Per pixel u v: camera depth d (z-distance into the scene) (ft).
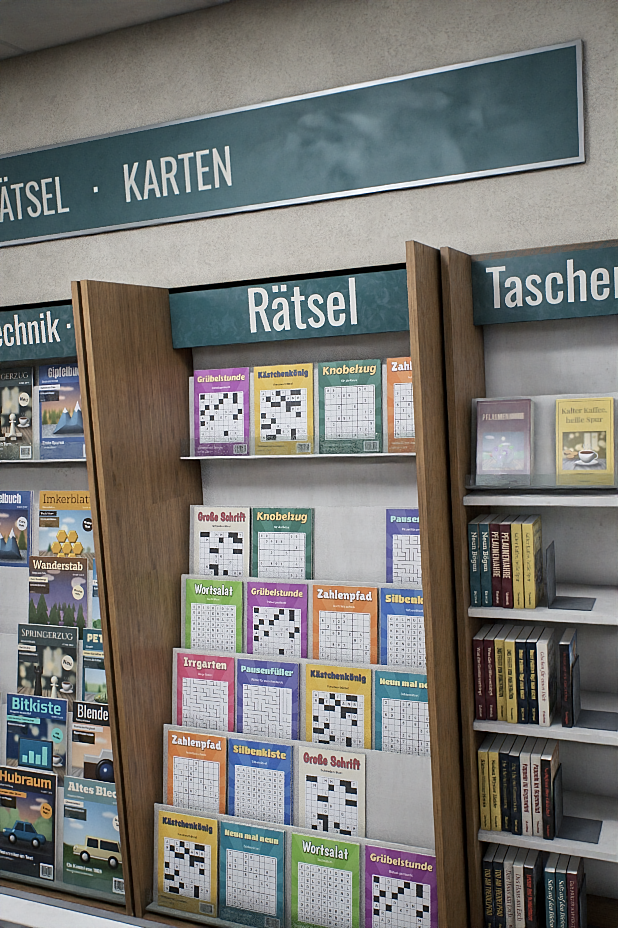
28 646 8.294
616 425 6.164
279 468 7.846
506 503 6.218
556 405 6.270
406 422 7.149
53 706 7.990
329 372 7.422
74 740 7.882
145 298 7.401
